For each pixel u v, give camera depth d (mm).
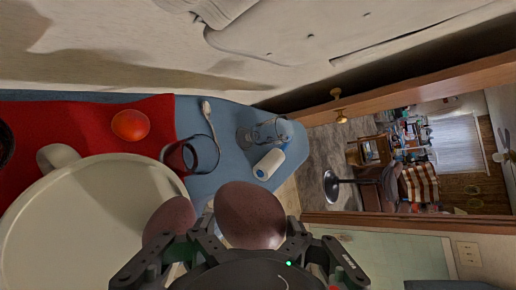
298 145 873
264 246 190
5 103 301
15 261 199
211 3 254
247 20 286
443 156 6987
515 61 654
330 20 341
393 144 3578
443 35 730
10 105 304
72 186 238
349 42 448
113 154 265
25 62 372
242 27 298
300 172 2389
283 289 78
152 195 295
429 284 1479
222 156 572
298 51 454
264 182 680
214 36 320
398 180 3841
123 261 257
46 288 209
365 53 540
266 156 664
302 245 151
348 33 394
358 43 456
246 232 184
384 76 1274
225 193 196
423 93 1018
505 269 1395
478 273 1474
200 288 81
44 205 220
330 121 1720
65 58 386
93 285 234
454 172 6873
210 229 190
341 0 301
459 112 6722
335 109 1006
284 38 392
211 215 198
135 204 278
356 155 3552
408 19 399
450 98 6808
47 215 220
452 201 7059
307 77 901
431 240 1603
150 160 295
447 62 1262
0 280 186
